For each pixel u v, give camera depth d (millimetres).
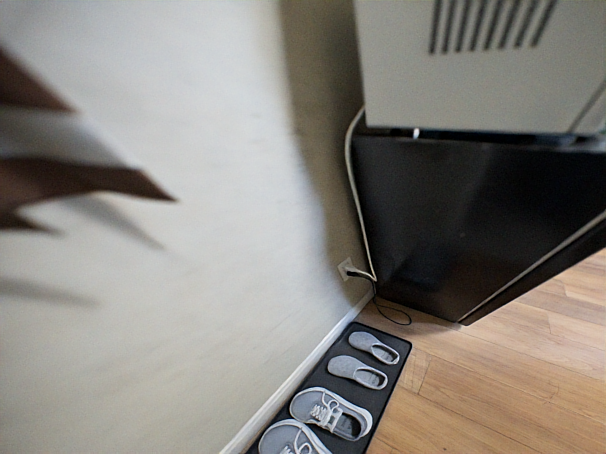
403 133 364
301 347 562
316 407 538
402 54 205
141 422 255
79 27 115
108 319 183
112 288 176
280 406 588
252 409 483
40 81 88
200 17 151
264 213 271
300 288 426
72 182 132
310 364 654
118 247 168
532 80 186
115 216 159
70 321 164
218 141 193
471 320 716
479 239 364
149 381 241
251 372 411
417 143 261
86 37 118
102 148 112
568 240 305
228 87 182
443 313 767
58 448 194
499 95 203
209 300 260
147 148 157
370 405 594
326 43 240
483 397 622
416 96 231
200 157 187
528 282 413
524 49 172
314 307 520
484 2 160
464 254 417
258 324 363
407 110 246
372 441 529
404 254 510
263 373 452
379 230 463
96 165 119
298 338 522
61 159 116
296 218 326
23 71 85
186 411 311
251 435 518
